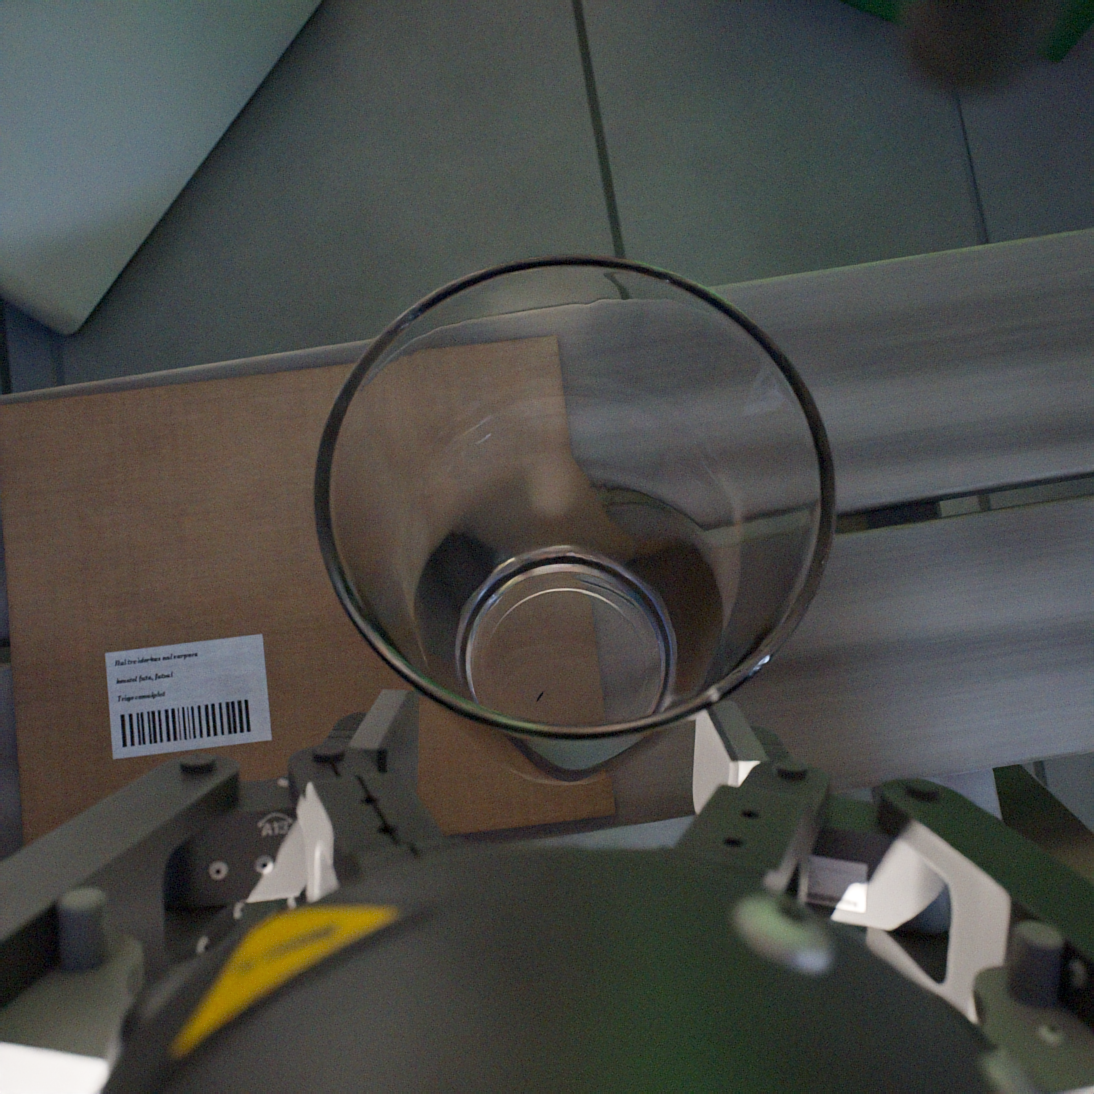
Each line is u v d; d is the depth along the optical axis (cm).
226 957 6.4
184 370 48.6
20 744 46.3
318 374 48.1
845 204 95.0
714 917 5.9
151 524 47.4
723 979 5.2
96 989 10.3
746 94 96.2
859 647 46.9
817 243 94.6
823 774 15.1
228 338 94.1
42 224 80.7
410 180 95.6
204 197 95.6
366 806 12.1
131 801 13.3
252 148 96.1
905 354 48.4
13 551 47.3
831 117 95.9
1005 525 47.4
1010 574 47.2
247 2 86.9
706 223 94.9
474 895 6.0
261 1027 5.2
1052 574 47.2
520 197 95.3
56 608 47.0
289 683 46.5
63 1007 10.0
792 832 11.8
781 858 11.1
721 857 10.6
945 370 48.3
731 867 10.3
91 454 47.8
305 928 6.1
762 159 95.5
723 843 11.4
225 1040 5.2
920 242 94.5
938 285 48.7
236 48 89.3
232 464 47.6
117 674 46.6
